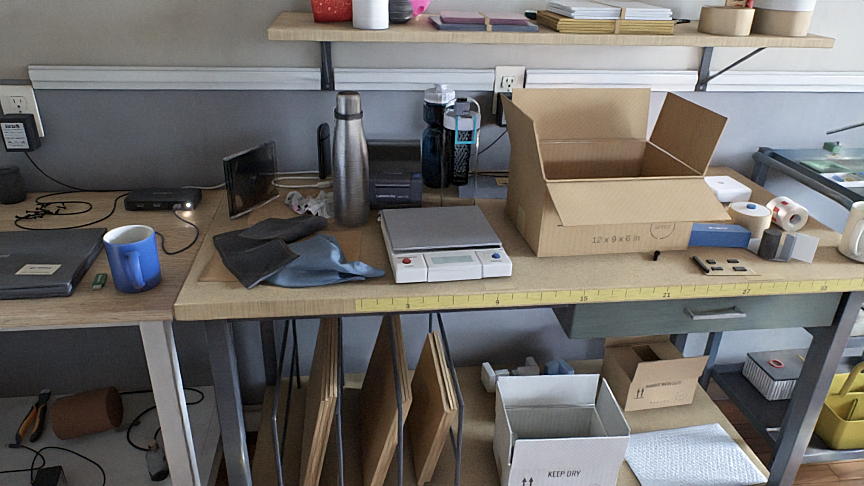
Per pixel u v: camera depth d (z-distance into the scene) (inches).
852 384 64.99
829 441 64.59
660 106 61.67
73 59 52.79
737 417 76.77
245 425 71.39
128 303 40.57
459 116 46.30
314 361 61.66
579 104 50.34
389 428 50.16
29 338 63.58
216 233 46.83
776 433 66.52
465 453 59.30
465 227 45.48
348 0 45.77
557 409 58.51
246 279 40.28
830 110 64.34
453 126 46.99
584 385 57.98
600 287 41.40
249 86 55.35
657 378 63.73
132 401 63.20
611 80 59.24
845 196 51.36
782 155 64.04
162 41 53.10
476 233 44.60
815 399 50.97
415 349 70.56
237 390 43.91
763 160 60.58
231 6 52.62
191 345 66.46
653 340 70.02
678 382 65.07
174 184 58.61
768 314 46.77
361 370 70.83
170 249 47.64
